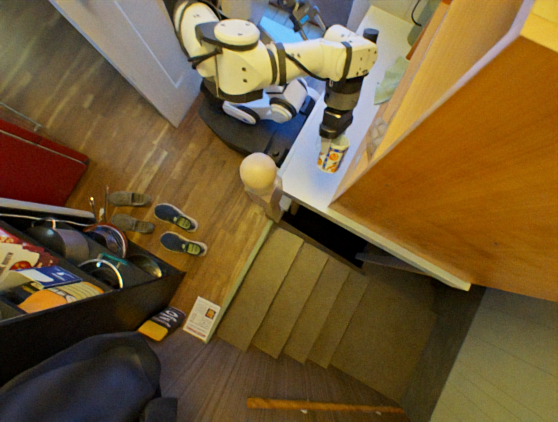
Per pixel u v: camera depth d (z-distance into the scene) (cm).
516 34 19.8
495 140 30.1
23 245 100.3
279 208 145.9
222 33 46.8
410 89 60.3
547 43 19.2
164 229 180.2
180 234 179.7
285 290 211.3
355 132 117.9
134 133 189.1
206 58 49.6
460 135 32.3
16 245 98.9
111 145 188.2
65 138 189.2
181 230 180.0
